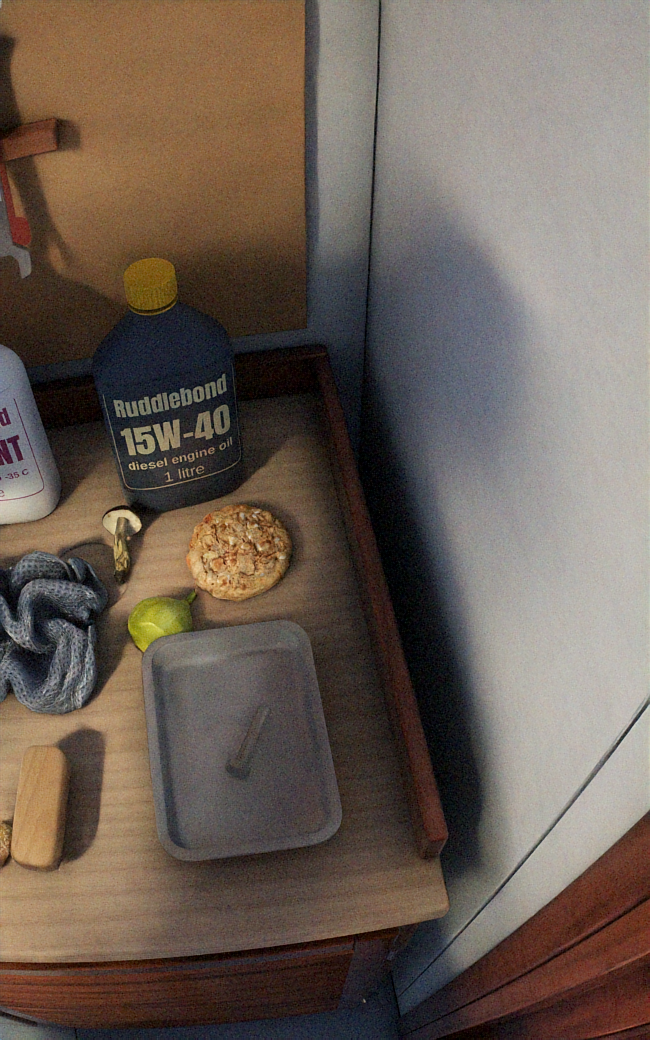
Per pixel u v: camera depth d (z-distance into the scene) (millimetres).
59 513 789
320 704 651
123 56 552
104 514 751
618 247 306
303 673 673
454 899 769
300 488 806
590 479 372
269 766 644
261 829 615
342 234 748
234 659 698
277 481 810
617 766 374
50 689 657
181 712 670
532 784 504
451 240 520
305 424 853
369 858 604
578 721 419
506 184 409
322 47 591
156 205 673
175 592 739
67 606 700
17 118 574
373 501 948
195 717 668
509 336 448
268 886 591
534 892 516
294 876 596
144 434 700
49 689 656
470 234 481
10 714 668
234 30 553
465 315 519
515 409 457
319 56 598
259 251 732
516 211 403
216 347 665
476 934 690
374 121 657
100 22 520
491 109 404
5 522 774
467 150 456
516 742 530
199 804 625
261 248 729
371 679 691
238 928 572
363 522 719
